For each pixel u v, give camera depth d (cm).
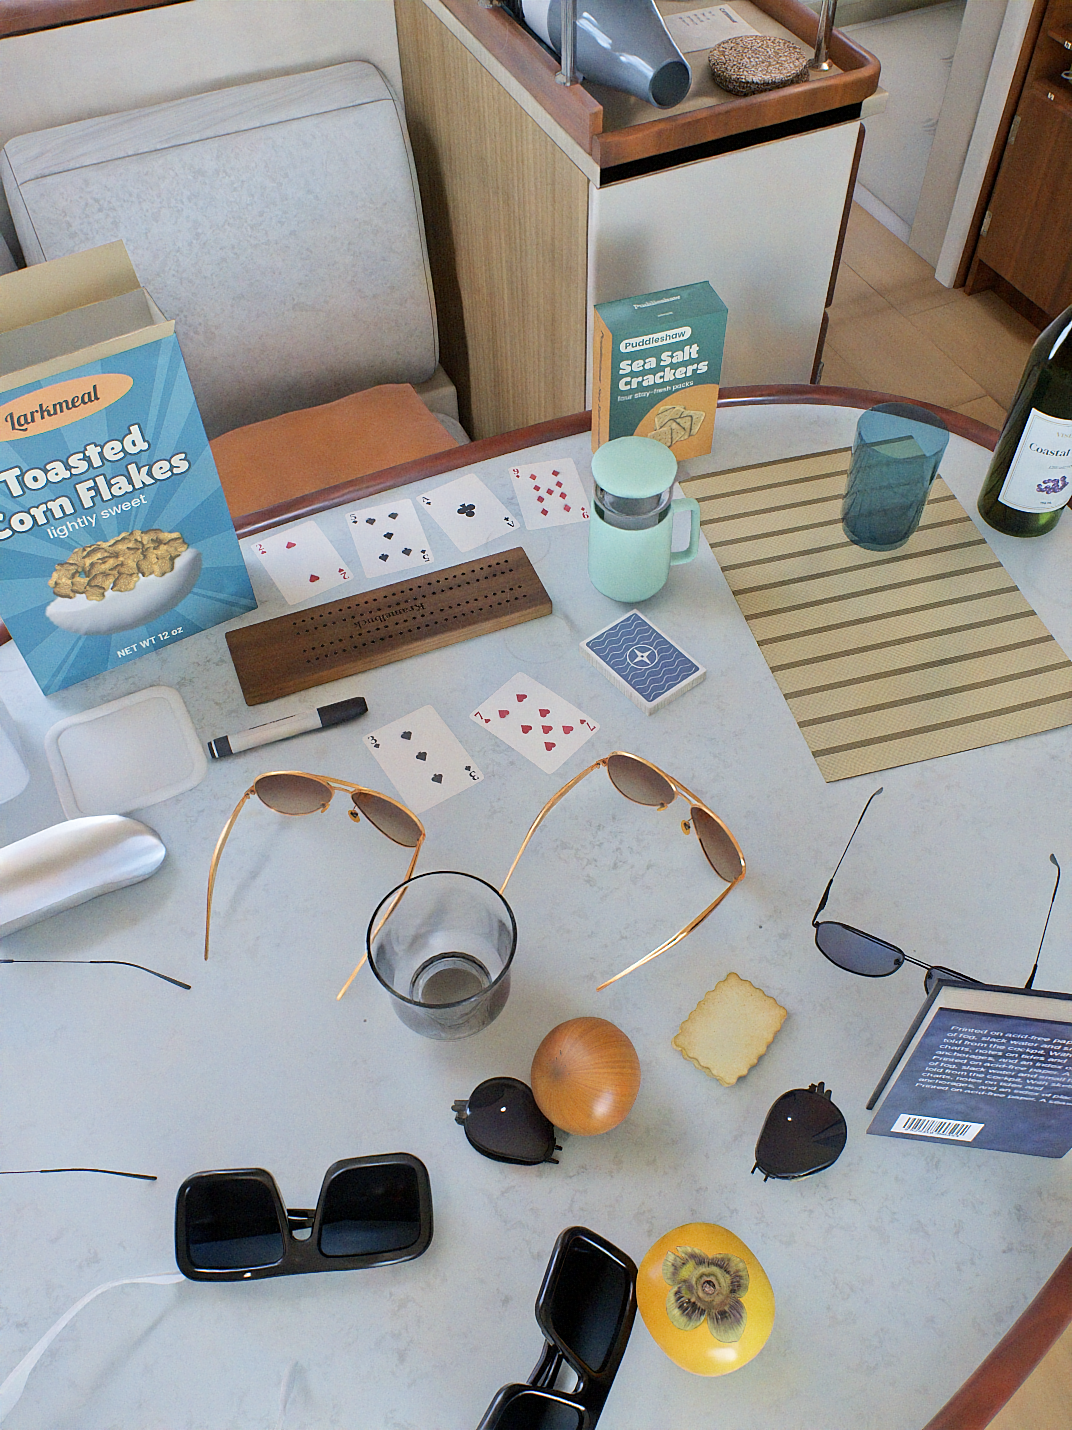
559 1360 68.3
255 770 94.8
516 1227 73.6
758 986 82.9
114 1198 75.2
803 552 107.9
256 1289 71.8
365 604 103.1
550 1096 73.8
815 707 97.1
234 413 154.8
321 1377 68.9
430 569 107.8
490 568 105.4
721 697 98.3
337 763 95.1
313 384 156.6
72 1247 73.5
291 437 145.2
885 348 241.6
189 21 135.9
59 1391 68.7
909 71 312.1
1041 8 210.2
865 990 82.6
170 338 83.3
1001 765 93.7
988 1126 72.8
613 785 92.3
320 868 89.3
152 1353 69.8
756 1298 66.7
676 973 83.6
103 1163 76.5
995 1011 61.7
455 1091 78.9
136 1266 72.7
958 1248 72.4
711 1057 78.7
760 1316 66.4
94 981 84.1
